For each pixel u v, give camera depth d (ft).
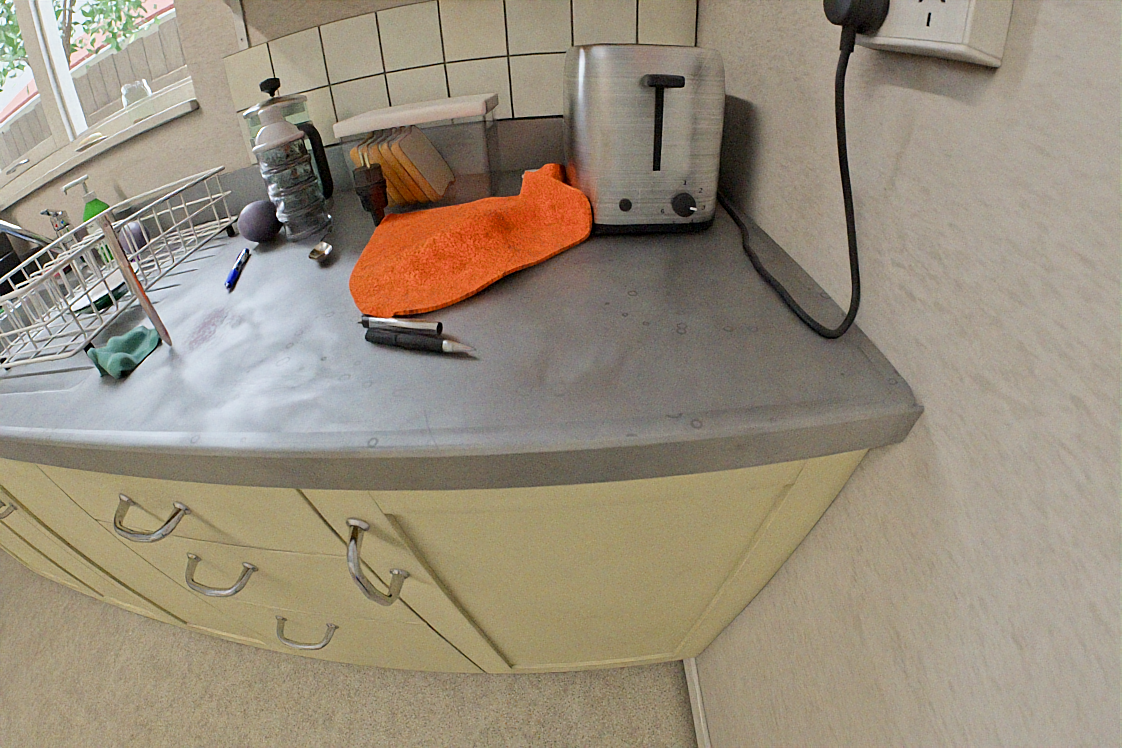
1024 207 0.454
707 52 1.042
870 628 0.859
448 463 0.720
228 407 0.788
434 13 1.625
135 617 2.488
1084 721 0.249
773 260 1.255
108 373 0.895
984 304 0.571
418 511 0.950
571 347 0.924
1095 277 0.344
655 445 0.722
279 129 1.307
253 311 1.124
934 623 0.644
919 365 0.757
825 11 0.624
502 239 1.258
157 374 0.889
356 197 2.027
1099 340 0.347
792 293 1.093
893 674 0.734
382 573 1.203
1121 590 0.266
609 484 0.913
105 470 0.730
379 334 0.935
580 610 1.566
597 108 1.126
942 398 0.691
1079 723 0.255
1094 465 0.349
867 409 0.736
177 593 1.679
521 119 2.023
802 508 1.091
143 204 1.926
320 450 0.697
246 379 0.864
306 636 1.885
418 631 1.666
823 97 0.958
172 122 1.701
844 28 0.615
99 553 1.416
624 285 1.133
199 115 1.724
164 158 1.823
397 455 0.702
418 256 1.163
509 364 0.884
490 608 1.506
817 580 1.150
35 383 0.897
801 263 1.227
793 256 1.271
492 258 1.179
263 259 1.460
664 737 2.262
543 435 0.723
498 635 1.790
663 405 0.778
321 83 1.756
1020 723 0.361
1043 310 0.445
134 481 0.873
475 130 2.021
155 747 1.664
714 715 2.033
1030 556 0.445
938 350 0.699
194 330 1.054
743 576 1.405
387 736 2.215
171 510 0.973
